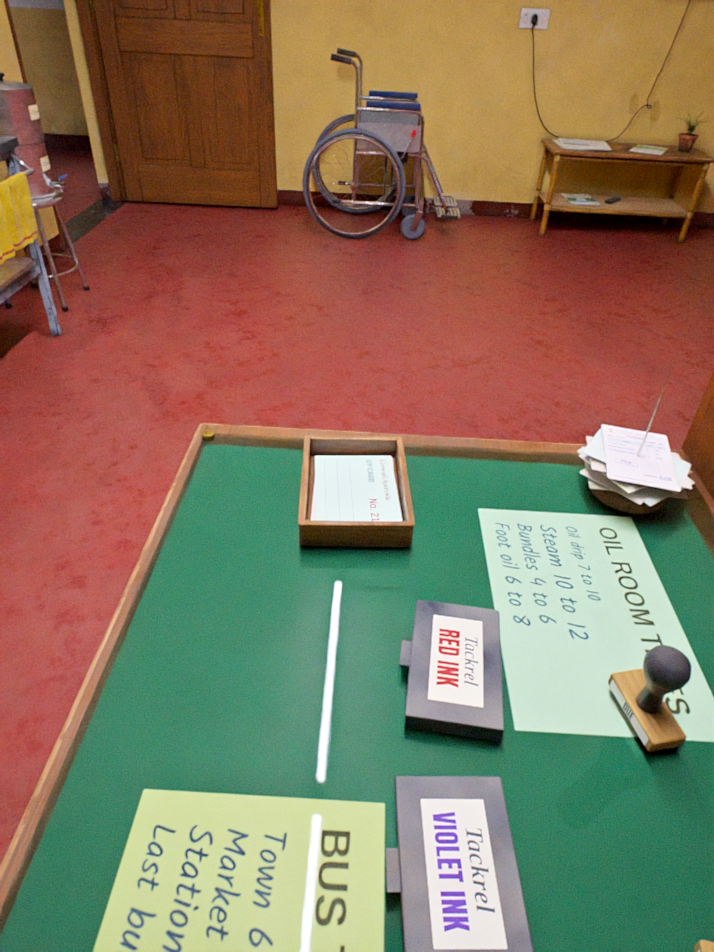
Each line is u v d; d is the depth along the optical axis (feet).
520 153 13.672
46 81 17.206
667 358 8.948
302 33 12.544
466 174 13.960
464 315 9.862
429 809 1.326
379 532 1.989
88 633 4.769
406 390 7.910
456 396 7.843
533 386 8.131
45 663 4.545
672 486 2.100
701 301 10.763
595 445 2.263
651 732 1.492
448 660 1.627
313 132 13.580
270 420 7.229
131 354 8.366
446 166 13.879
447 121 13.362
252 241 12.305
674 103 13.015
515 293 10.696
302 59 12.802
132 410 7.274
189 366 8.170
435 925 1.161
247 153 13.444
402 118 12.871
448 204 13.238
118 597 5.060
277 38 12.608
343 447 2.366
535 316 9.948
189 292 10.134
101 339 8.678
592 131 13.372
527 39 12.465
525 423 7.408
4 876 1.258
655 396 8.056
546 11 12.169
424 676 1.587
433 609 1.762
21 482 6.157
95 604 4.993
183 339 8.784
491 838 1.287
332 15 12.353
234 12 11.998
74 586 5.132
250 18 12.062
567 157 12.506
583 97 13.012
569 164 13.764
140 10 12.023
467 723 1.489
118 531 5.666
